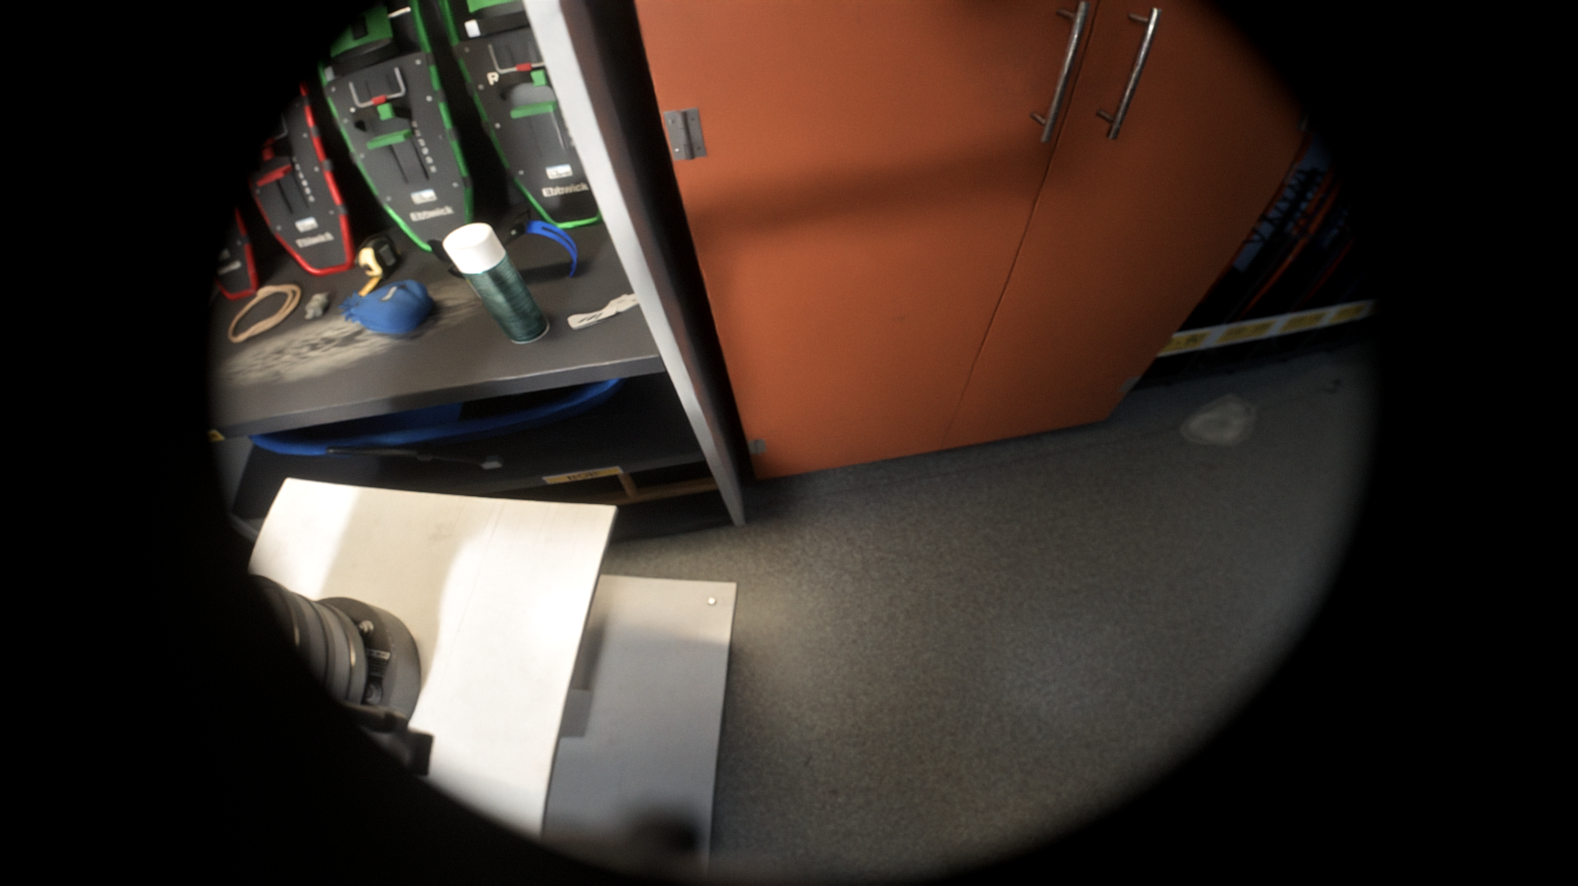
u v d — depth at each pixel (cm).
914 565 116.2
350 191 88.8
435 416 98.2
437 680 47.6
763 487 131.5
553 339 71.7
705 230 63.8
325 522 60.3
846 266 72.8
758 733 94.0
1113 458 132.2
